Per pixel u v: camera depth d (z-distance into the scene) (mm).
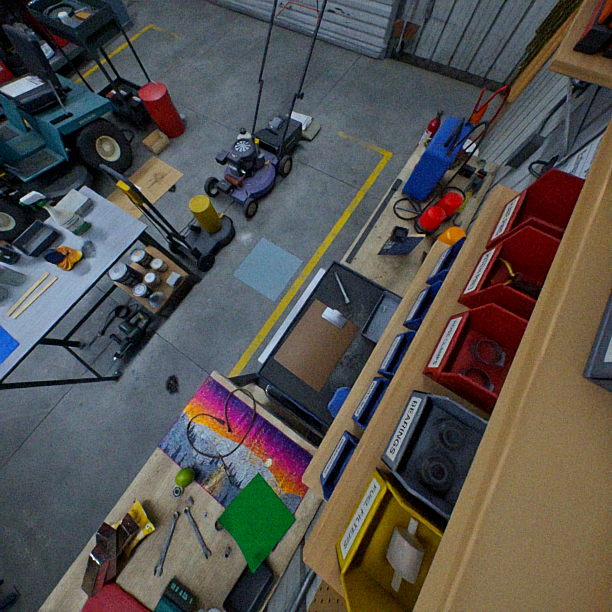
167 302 1828
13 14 2673
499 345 309
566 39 520
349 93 2652
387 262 1027
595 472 121
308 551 257
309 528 752
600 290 149
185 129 2605
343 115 2552
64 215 1159
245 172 1971
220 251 2113
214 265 2073
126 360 1855
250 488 795
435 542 251
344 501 269
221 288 2003
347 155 2379
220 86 2795
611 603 106
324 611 437
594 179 185
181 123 2532
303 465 810
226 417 863
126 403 1757
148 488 813
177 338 1889
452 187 1126
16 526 1555
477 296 298
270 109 2635
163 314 1957
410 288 530
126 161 2397
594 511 116
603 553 111
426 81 2650
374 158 2351
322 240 2096
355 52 2865
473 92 2562
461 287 339
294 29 3030
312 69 2808
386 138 2423
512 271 325
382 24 2553
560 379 134
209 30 3152
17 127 2137
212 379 911
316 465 435
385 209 1110
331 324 892
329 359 854
